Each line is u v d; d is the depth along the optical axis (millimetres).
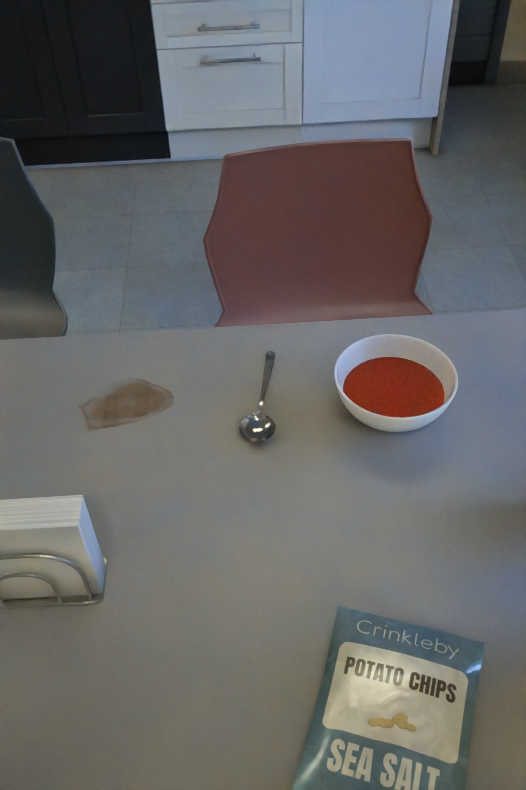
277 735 716
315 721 699
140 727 725
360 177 1398
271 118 2770
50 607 815
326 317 1536
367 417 912
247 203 1393
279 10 2520
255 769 696
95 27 2526
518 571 829
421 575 829
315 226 1450
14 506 749
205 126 2778
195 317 2284
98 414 1009
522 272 2390
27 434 988
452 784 652
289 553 853
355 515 886
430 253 2473
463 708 697
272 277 1497
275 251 1468
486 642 774
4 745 717
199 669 763
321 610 804
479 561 839
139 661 770
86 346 1104
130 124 2757
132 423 996
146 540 870
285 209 1420
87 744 715
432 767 656
